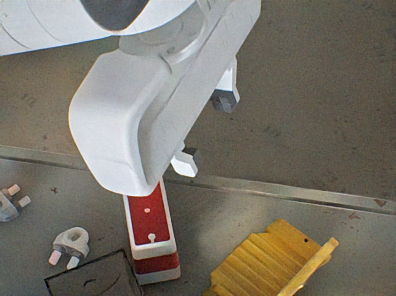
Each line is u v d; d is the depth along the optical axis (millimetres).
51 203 883
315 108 1858
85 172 905
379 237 845
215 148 1802
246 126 1834
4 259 845
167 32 562
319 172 1756
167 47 556
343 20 2014
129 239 854
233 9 613
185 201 879
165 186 890
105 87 534
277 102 1871
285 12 2037
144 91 521
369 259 831
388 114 1841
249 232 854
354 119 1836
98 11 389
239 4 619
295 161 1775
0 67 1961
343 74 1914
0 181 901
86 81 545
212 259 837
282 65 1936
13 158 921
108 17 396
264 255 829
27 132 1844
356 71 1918
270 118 1845
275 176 1754
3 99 1903
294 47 1968
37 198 887
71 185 895
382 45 1962
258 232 854
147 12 504
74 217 871
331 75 1913
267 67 1934
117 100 522
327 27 2002
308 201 876
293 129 1825
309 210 867
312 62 1938
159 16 509
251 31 2003
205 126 1838
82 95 537
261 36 1992
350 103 1863
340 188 1731
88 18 390
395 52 1948
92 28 399
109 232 859
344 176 1748
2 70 1955
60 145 1820
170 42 558
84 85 543
